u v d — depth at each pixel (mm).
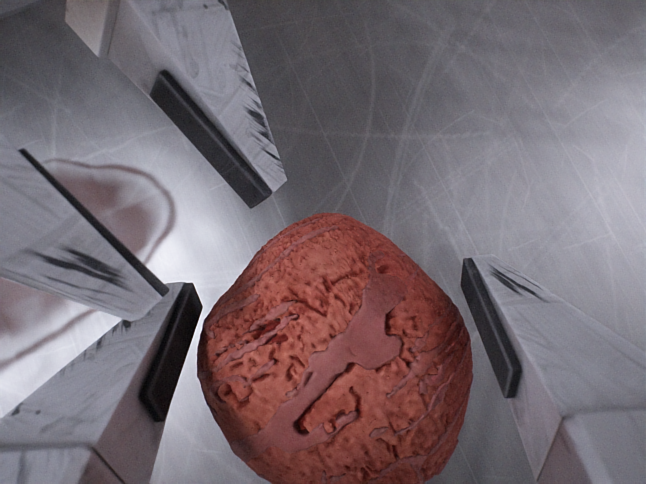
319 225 96
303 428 85
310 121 182
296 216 176
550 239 171
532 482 158
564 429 57
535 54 184
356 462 84
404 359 85
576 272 169
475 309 91
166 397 83
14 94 188
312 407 84
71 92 188
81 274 64
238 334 89
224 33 85
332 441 84
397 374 83
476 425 161
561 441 58
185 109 83
